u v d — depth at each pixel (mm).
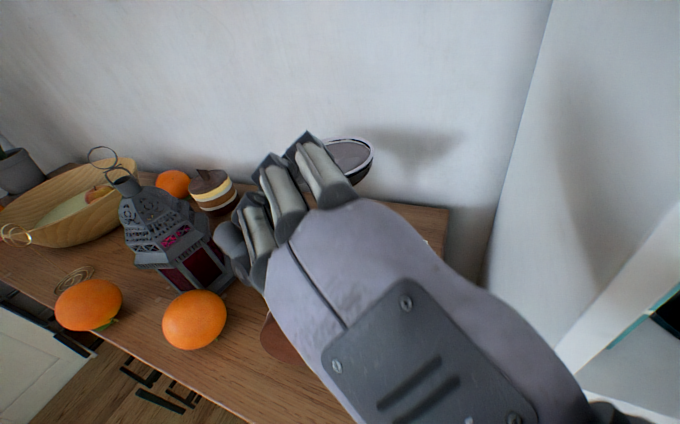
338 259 71
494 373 57
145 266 356
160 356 378
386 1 342
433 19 336
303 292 73
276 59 451
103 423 1063
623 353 207
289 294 76
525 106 336
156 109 659
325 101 469
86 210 531
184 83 566
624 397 189
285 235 82
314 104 481
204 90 558
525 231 249
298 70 449
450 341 60
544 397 57
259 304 414
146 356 382
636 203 98
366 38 378
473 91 372
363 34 376
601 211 122
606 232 115
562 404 57
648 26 106
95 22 548
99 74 652
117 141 834
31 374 1081
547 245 185
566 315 141
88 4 524
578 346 143
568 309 140
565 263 152
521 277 240
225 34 456
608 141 124
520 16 304
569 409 57
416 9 335
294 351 308
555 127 205
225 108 569
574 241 145
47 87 780
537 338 64
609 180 119
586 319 128
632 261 99
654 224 88
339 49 402
